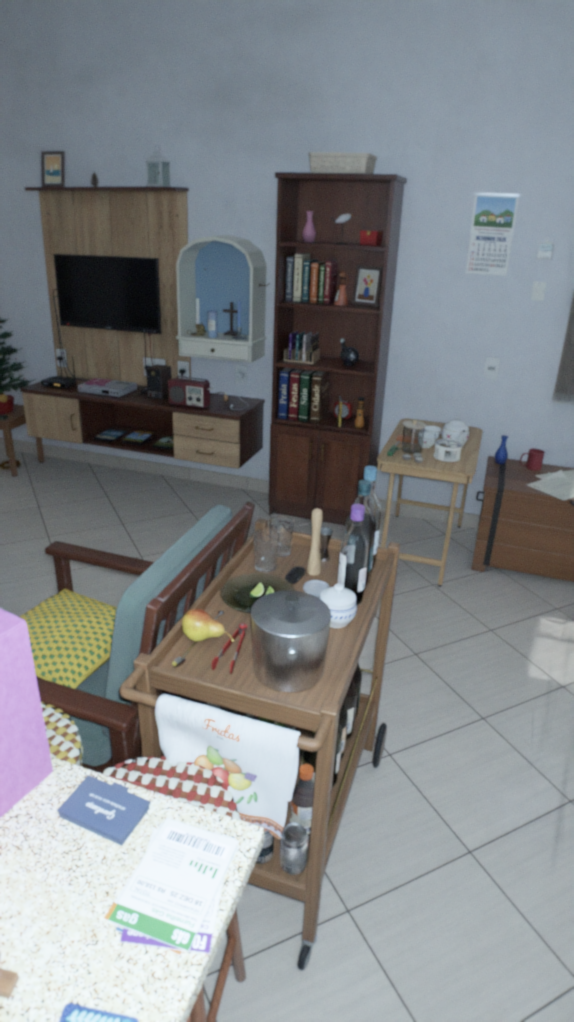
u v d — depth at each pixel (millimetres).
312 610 1309
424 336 3466
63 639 1829
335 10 2984
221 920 672
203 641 1461
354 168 3007
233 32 3170
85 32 3405
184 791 1177
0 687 730
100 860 731
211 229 3621
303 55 3110
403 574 3282
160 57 3334
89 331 4111
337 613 1488
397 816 1949
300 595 1363
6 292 4247
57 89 3585
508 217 3099
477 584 3211
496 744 2230
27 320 4279
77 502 3959
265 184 3424
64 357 4183
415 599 3072
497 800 2009
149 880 704
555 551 3145
